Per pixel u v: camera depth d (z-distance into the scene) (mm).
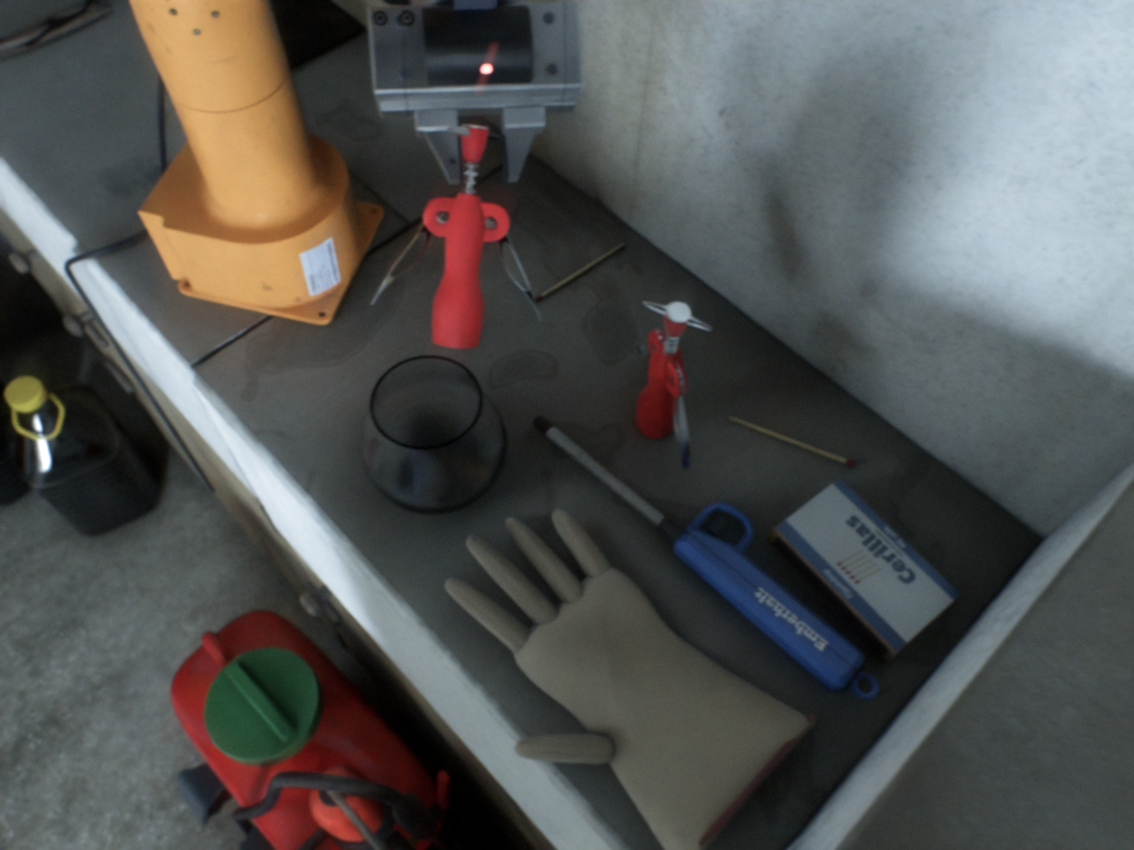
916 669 580
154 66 869
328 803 854
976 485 649
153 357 794
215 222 665
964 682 434
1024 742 392
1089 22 410
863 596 582
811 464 656
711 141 639
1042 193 476
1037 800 379
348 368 692
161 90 726
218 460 1108
